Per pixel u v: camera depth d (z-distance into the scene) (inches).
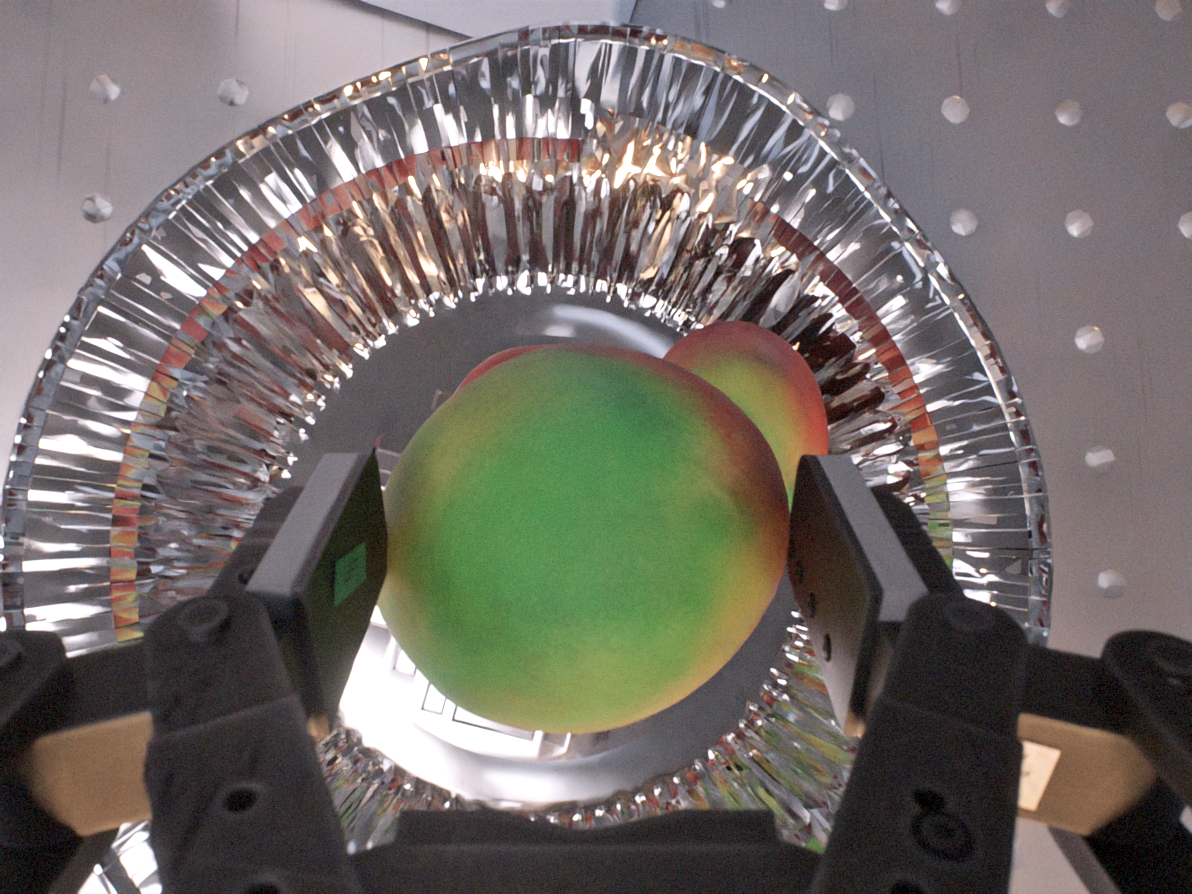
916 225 11.65
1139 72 15.54
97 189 14.05
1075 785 3.51
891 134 15.07
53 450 10.68
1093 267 14.96
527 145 11.94
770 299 13.09
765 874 2.62
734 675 13.58
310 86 14.52
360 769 12.96
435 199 12.43
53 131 14.14
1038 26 15.54
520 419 4.99
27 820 3.43
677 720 13.40
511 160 12.09
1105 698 3.43
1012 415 11.46
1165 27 15.70
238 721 2.83
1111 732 3.36
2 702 3.17
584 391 5.04
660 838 2.77
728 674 13.56
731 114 11.87
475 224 13.02
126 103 14.28
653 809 13.14
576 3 13.01
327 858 2.38
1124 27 15.64
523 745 13.19
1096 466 14.96
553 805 13.17
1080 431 14.54
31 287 13.76
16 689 3.23
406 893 2.55
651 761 13.34
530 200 12.81
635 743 13.31
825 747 12.11
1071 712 3.45
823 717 12.44
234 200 11.27
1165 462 14.55
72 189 14.02
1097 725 3.39
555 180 12.25
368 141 11.57
